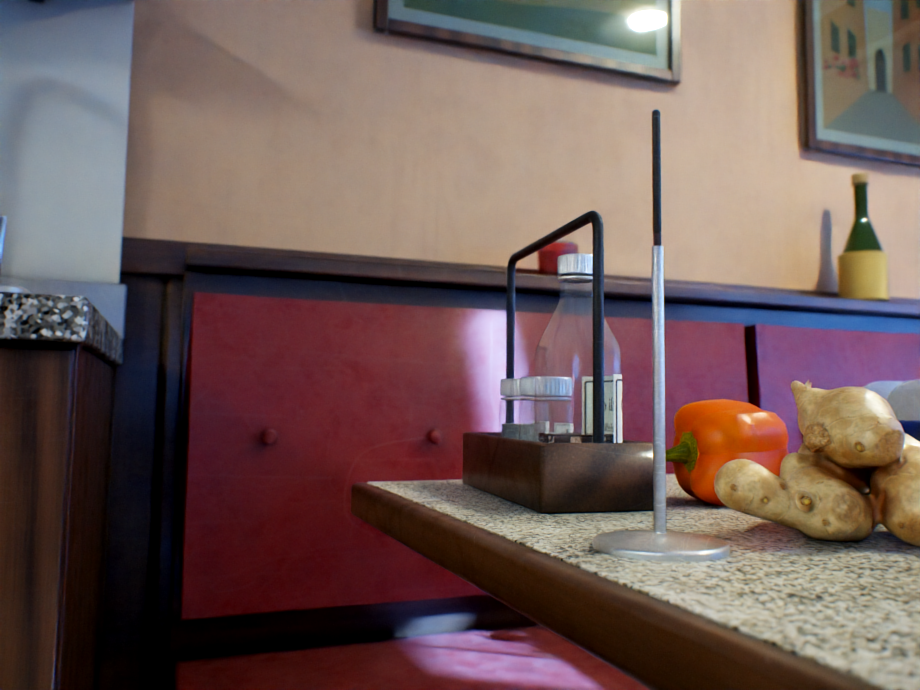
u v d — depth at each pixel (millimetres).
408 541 537
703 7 1637
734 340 1427
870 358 1543
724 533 436
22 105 1145
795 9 1726
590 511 512
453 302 1291
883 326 1619
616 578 319
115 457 1180
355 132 1353
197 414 1085
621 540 377
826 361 1503
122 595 1169
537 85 1485
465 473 682
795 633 244
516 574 376
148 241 1201
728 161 1629
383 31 1368
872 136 1755
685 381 1383
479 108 1439
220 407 1098
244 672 1035
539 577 353
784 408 1446
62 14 1173
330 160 1333
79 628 836
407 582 1161
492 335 1266
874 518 411
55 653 681
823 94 1713
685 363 1389
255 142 1291
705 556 358
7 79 1141
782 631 246
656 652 270
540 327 1300
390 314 1213
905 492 396
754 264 1633
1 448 677
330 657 1100
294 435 1131
